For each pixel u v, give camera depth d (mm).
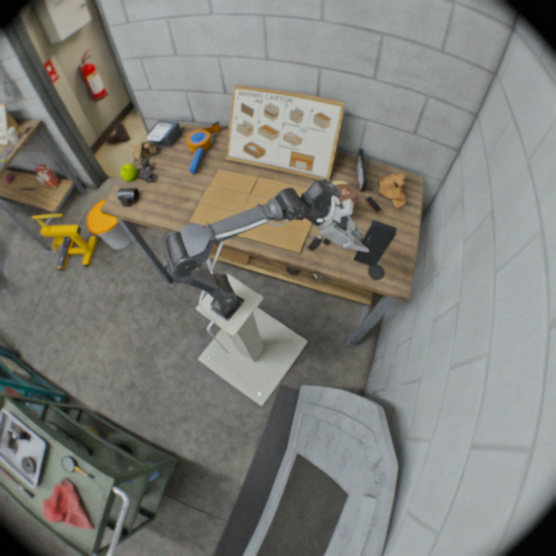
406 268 1097
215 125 1369
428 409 790
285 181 1273
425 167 1238
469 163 953
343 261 1119
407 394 1016
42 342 1945
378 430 838
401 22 708
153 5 859
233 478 1582
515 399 414
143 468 1118
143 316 2001
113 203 1284
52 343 1941
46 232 1904
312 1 746
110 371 1858
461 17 590
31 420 935
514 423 388
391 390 1222
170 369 1858
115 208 1272
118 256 2193
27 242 2320
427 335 1025
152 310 2016
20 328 1994
